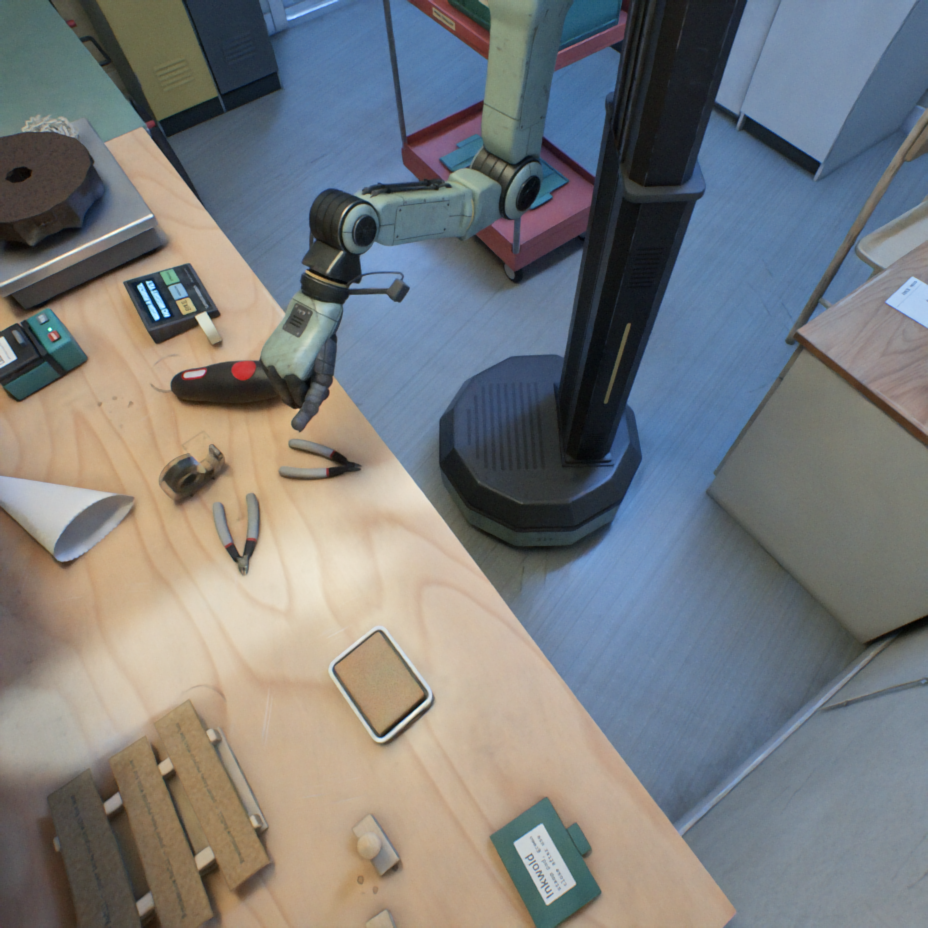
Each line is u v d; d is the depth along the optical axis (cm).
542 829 77.0
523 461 174.9
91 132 134.4
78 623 93.1
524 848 76.1
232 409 110.2
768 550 185.9
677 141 91.7
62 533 100.0
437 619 91.2
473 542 191.6
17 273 115.2
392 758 82.9
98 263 122.9
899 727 105.9
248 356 115.6
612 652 174.9
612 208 108.3
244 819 77.2
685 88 84.9
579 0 166.6
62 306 123.2
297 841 78.9
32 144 120.3
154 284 120.6
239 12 271.0
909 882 69.4
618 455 174.7
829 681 169.1
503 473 173.4
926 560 138.2
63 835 77.3
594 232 124.4
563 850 75.9
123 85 307.9
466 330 231.5
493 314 234.6
